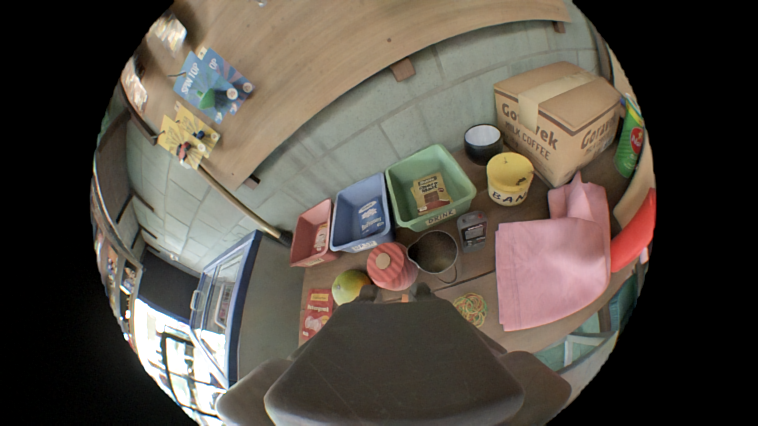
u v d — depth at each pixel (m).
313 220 0.516
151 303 0.545
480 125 0.301
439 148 0.349
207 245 0.737
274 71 0.221
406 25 0.187
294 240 0.439
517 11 0.120
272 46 0.187
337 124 0.351
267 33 0.166
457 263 0.181
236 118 0.269
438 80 0.287
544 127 0.170
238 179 0.389
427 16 0.172
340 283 0.280
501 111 0.263
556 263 0.153
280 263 0.554
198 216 0.533
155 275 0.742
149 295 0.565
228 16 0.112
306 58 0.216
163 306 0.677
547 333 0.114
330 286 0.364
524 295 0.164
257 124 0.290
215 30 0.121
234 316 0.321
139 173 0.283
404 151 0.421
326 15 0.165
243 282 0.399
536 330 0.128
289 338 0.429
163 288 0.777
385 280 0.230
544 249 0.177
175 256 0.836
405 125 0.366
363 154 0.419
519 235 0.213
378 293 0.124
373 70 0.246
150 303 0.532
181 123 0.208
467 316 0.181
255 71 0.211
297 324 0.486
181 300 0.921
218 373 0.208
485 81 0.281
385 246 0.264
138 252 0.534
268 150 0.341
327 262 0.414
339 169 0.448
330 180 0.475
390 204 0.388
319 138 0.371
